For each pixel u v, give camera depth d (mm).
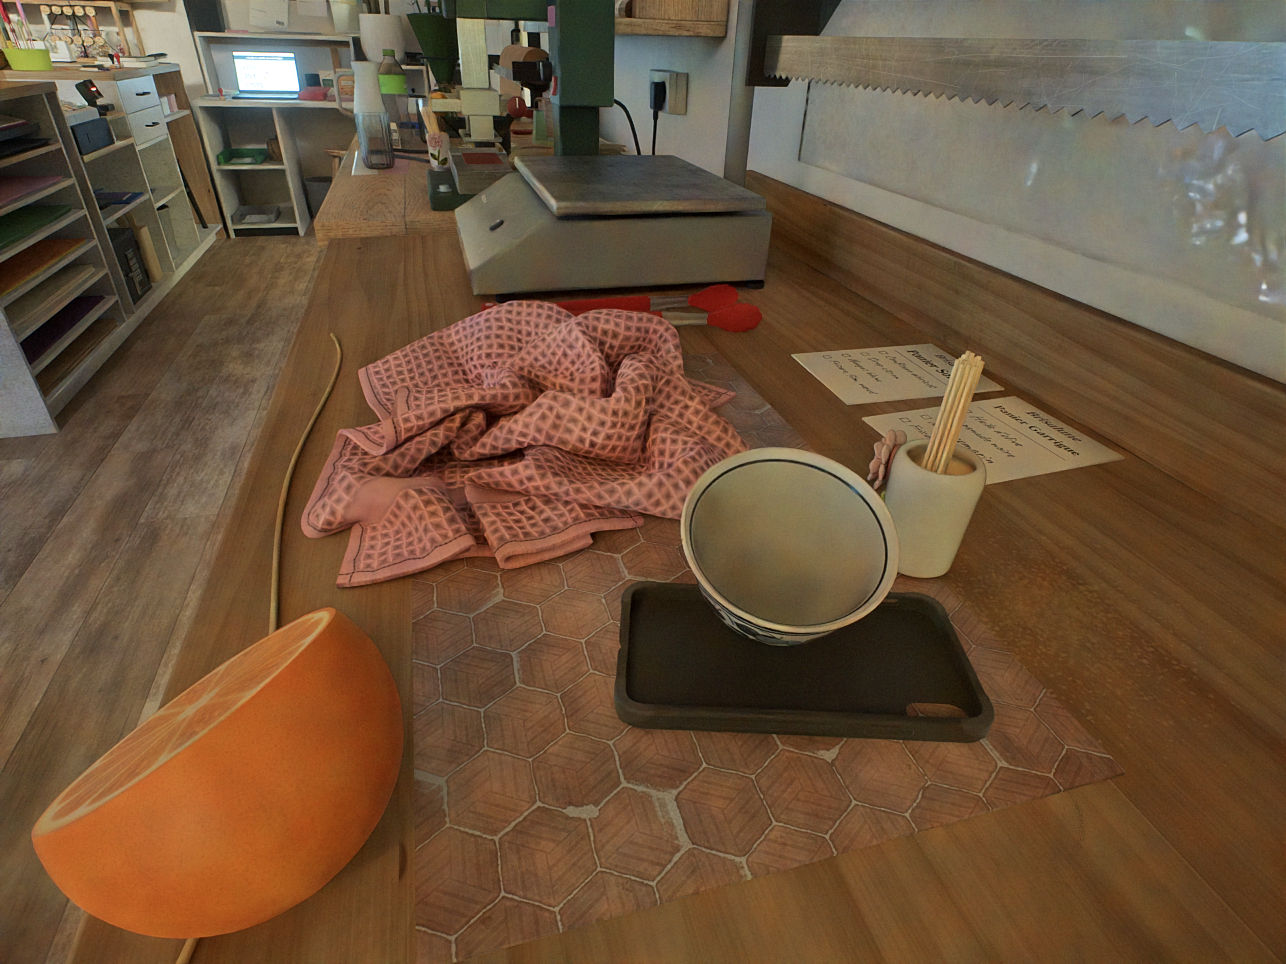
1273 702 316
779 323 725
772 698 304
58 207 2584
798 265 917
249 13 4337
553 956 220
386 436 425
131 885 174
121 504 1964
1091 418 536
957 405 347
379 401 524
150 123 3424
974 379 342
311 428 502
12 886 1093
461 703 299
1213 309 461
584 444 431
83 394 2533
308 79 4397
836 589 319
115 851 172
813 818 259
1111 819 265
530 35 2630
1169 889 244
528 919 227
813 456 316
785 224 961
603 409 426
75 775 1257
